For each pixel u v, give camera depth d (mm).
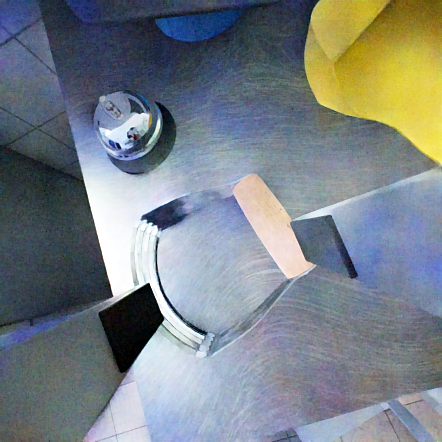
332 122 191
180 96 230
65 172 717
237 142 208
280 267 165
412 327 156
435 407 236
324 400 161
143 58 249
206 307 190
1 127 504
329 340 166
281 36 215
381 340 159
